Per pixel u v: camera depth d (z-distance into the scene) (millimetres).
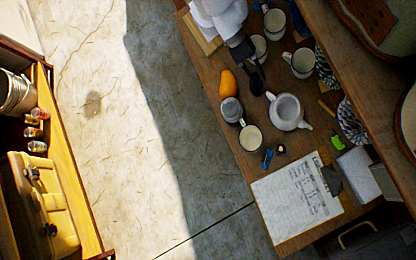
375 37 400
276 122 1174
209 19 1239
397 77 466
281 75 1254
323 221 1150
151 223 2143
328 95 1203
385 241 945
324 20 501
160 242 2112
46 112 2196
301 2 513
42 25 2558
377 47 423
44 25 2554
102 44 2404
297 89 1233
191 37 1364
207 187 2082
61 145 2184
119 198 2219
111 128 2300
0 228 1476
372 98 471
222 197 2051
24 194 1775
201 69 1336
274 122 1185
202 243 2046
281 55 1263
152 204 2157
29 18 2501
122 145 2263
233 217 2020
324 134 1189
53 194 2005
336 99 1194
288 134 1220
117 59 2357
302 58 1217
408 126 384
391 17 349
